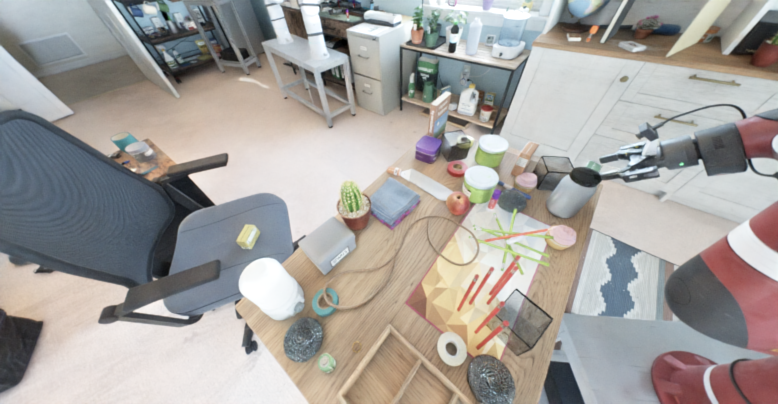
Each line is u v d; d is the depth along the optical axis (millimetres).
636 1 1479
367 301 583
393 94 2517
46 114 2693
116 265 758
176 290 693
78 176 795
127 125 2651
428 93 2337
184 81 3355
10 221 609
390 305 580
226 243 1056
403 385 453
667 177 1547
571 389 848
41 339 1290
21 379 1164
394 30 2126
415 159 928
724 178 1400
